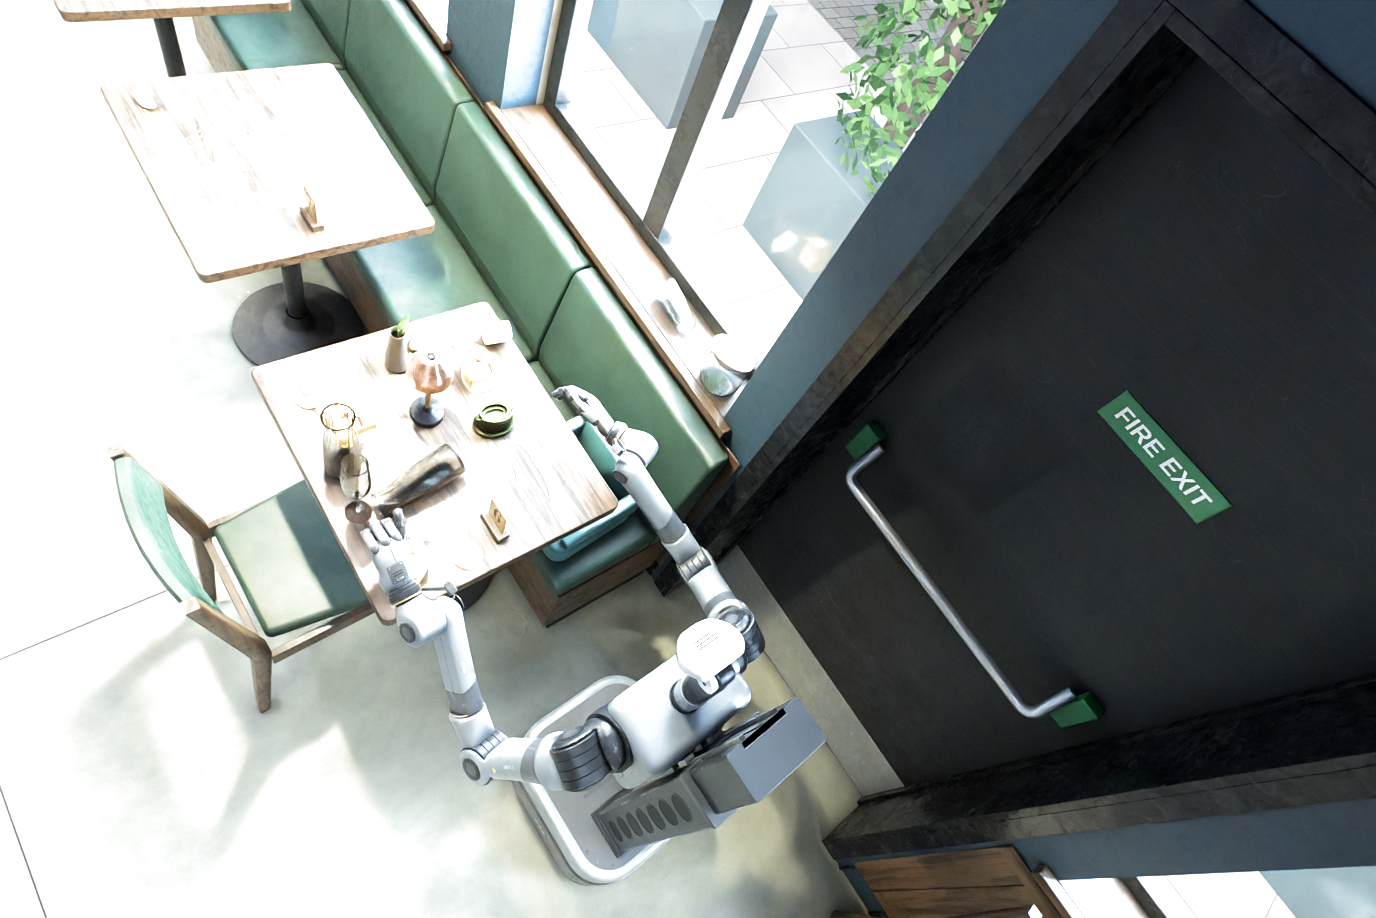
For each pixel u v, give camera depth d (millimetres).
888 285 1398
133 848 1821
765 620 2553
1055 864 1619
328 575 1840
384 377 1830
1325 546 1185
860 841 2201
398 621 1469
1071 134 1070
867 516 1974
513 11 2017
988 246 1309
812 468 2074
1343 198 1017
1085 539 1506
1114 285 1286
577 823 1944
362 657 2201
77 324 2403
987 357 1526
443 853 2028
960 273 1348
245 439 2402
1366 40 801
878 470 1881
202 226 1868
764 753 1267
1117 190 1228
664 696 1477
